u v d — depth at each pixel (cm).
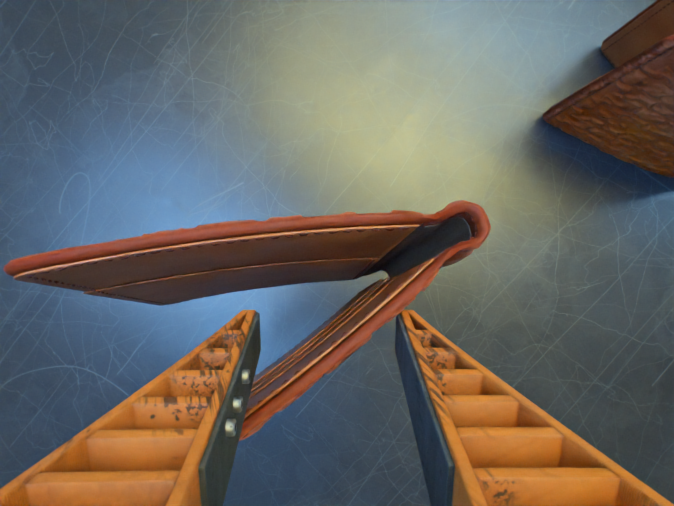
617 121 35.4
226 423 10.8
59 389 40.7
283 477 41.1
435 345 14.2
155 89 40.5
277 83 40.6
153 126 40.5
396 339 15.9
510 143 41.0
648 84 29.6
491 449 9.9
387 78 40.8
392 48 40.7
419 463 41.3
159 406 10.8
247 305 40.8
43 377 40.6
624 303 41.4
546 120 40.7
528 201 41.1
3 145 40.3
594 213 41.2
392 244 17.9
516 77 40.9
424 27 40.8
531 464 10.0
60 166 40.4
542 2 40.9
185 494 8.2
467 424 11.1
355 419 41.1
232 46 40.5
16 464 40.7
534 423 10.6
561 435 9.8
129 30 40.3
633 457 41.6
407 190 40.9
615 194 41.2
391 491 41.3
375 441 41.2
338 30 40.6
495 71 40.9
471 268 41.1
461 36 40.8
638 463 41.6
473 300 41.2
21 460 40.7
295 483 41.1
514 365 41.3
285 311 40.9
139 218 40.6
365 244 17.4
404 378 14.3
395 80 40.8
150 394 11.3
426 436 11.1
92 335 40.7
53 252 13.7
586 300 41.3
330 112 40.7
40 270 13.8
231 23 40.5
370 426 41.2
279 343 40.9
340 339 14.1
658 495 8.3
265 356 40.9
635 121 34.0
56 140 40.4
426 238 19.4
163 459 9.8
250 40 40.5
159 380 11.6
